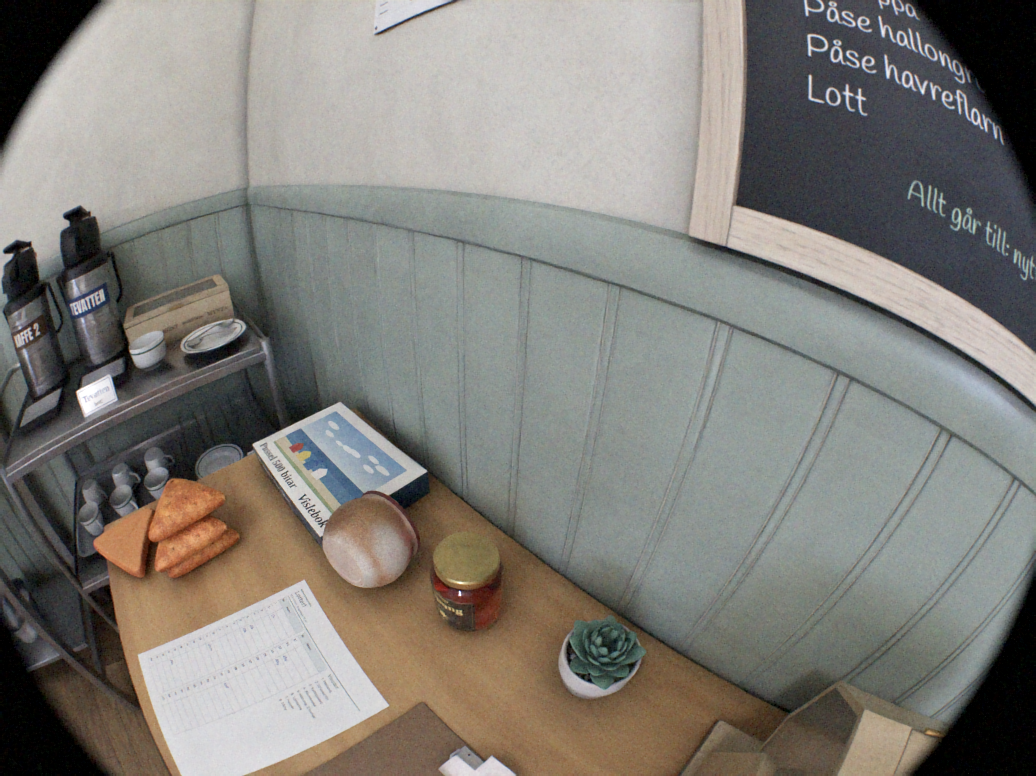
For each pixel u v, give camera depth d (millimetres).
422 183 453
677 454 342
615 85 258
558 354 400
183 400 1088
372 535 439
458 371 529
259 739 276
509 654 420
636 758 299
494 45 310
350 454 639
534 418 456
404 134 444
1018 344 94
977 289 119
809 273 201
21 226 444
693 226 246
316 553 521
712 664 382
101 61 417
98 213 667
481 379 498
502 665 407
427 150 427
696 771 260
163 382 651
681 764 284
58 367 578
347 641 414
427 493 638
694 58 208
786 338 238
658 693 367
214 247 1004
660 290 296
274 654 377
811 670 281
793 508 272
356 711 338
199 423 1096
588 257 329
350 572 450
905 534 198
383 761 289
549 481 476
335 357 828
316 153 622
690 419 323
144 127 665
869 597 227
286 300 976
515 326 428
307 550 523
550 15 260
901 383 182
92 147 557
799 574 279
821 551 259
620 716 347
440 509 614
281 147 737
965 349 132
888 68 108
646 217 290
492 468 549
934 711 140
